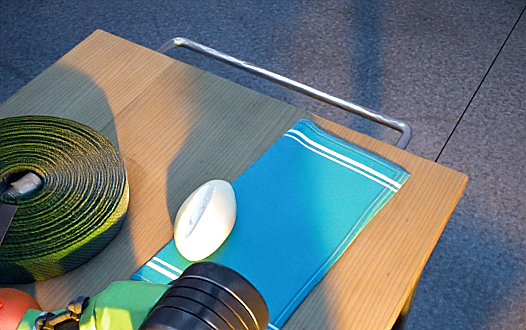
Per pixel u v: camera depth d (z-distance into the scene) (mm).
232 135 1250
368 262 1086
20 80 2561
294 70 2688
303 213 1139
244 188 1167
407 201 1172
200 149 1223
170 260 1064
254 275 1055
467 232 2216
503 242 2198
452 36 2890
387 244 1111
